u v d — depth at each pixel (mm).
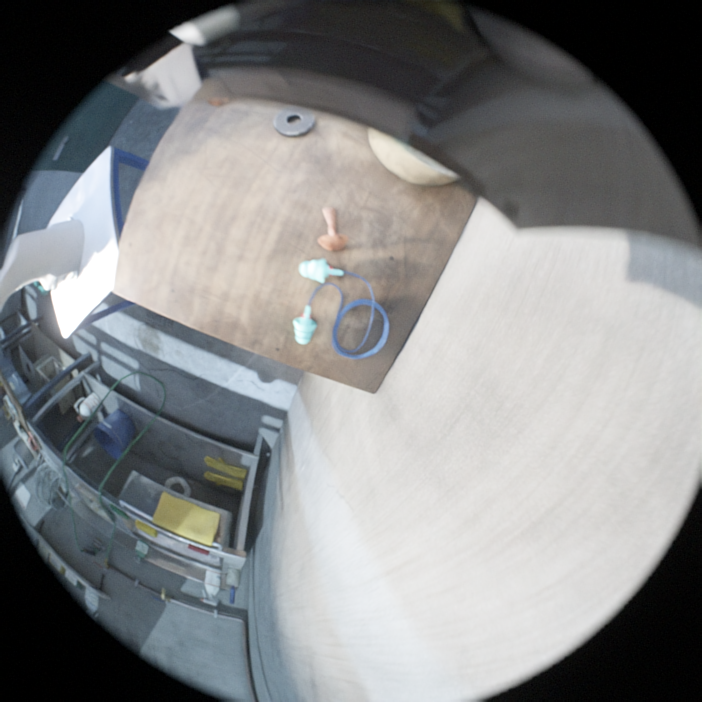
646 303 57
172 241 241
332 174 246
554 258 145
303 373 1291
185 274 266
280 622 306
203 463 1235
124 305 552
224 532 768
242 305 300
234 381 1266
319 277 278
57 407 660
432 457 218
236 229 257
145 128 472
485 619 64
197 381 1227
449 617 88
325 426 583
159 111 439
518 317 177
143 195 194
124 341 1025
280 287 300
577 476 82
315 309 320
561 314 132
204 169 207
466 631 65
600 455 72
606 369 86
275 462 1175
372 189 262
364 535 253
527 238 180
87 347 952
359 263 303
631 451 51
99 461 838
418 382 294
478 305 234
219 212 241
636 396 59
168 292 270
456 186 268
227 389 1280
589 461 78
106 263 263
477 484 155
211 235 252
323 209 265
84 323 353
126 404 978
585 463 80
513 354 172
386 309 335
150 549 640
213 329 306
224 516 845
